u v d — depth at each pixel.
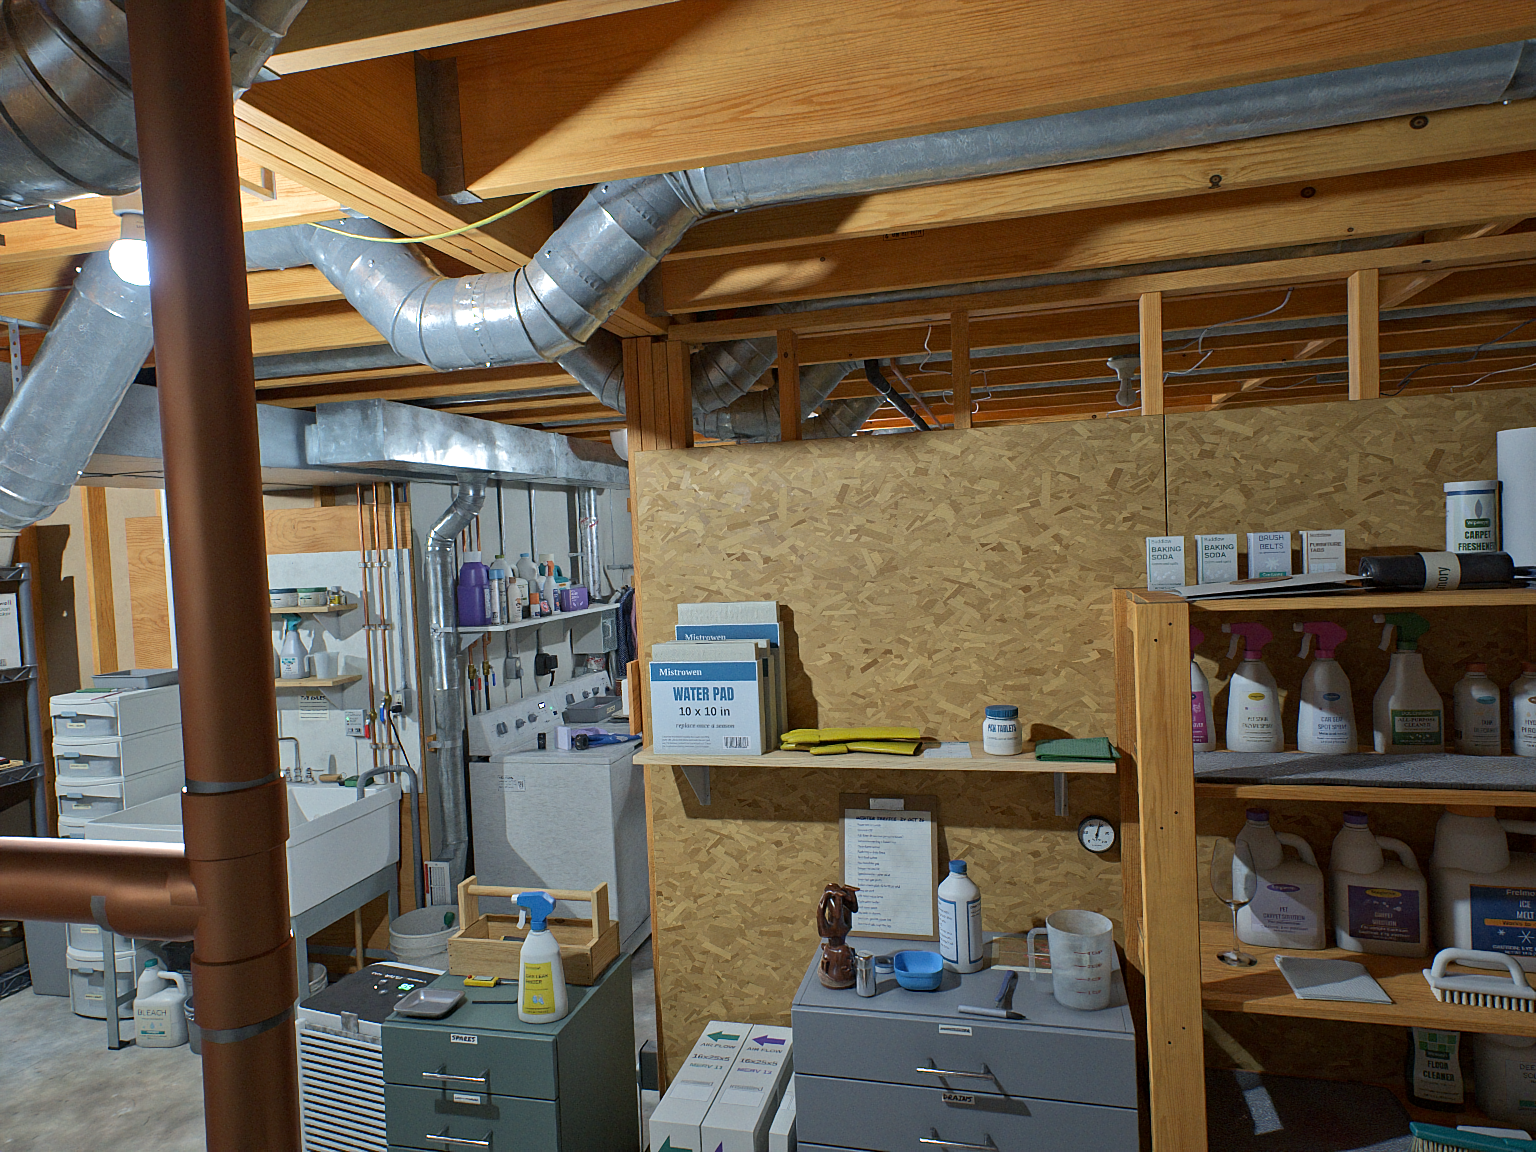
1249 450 2.032
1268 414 2.020
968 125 1.264
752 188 1.508
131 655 4.505
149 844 0.268
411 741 4.027
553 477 4.437
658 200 1.521
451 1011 2.080
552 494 5.209
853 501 2.246
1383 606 1.630
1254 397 4.496
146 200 0.245
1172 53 1.176
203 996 0.251
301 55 1.020
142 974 3.686
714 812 2.371
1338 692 1.899
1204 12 1.165
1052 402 4.331
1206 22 1.165
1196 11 1.167
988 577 2.178
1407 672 1.876
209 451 0.246
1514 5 1.089
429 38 0.995
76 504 4.538
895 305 2.212
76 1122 3.200
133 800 3.878
